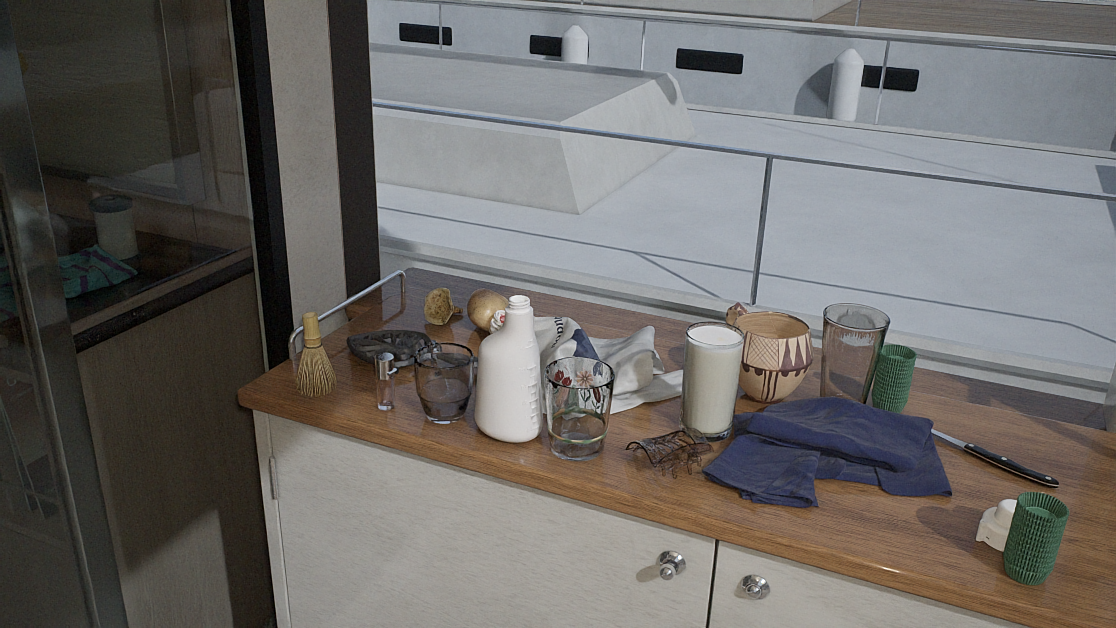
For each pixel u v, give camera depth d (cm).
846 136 637.7
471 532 129.6
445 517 130.5
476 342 153.0
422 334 151.0
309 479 139.0
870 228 456.1
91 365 155.5
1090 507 115.7
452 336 154.8
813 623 112.3
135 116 184.5
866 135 642.4
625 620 124.0
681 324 176.8
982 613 101.5
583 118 484.9
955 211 486.2
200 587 190.8
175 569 183.1
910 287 386.5
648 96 566.2
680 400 137.3
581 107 496.5
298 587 148.9
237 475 194.9
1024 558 100.6
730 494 115.9
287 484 141.3
